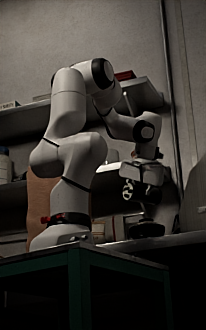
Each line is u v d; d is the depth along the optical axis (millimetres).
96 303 1980
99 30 3150
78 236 1594
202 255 1945
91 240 1622
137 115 2797
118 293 1839
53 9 3325
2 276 1488
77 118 1767
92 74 1872
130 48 3035
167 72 2873
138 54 3004
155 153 2301
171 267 2115
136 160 2507
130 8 3117
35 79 3213
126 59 3023
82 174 1673
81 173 1671
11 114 2863
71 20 3248
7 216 2998
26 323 2443
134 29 3064
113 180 2662
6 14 3455
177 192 2680
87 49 3141
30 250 1569
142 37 3028
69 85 1793
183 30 2945
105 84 1888
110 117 2249
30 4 3406
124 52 3042
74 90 1789
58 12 3304
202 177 1987
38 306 1991
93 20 3188
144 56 2986
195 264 2081
